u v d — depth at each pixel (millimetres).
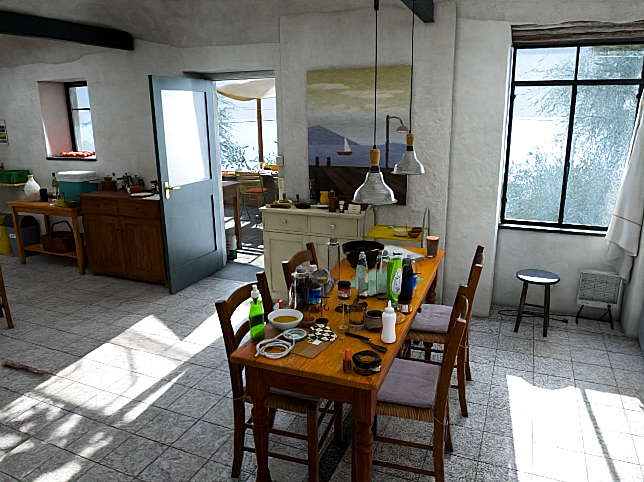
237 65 4311
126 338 3662
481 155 3667
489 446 2421
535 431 2526
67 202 4936
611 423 2569
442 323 2681
